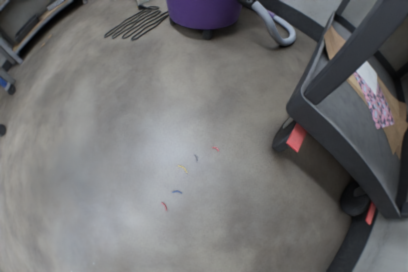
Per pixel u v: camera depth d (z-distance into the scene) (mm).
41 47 594
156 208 358
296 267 306
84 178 370
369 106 256
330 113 244
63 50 550
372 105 256
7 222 268
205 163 395
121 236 330
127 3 663
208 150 405
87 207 346
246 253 326
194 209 360
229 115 436
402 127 231
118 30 566
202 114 435
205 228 347
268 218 354
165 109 438
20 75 526
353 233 299
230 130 422
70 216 332
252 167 394
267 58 512
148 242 330
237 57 506
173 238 337
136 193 367
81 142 402
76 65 504
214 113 436
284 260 316
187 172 384
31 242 273
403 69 240
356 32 87
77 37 576
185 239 337
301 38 577
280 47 539
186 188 375
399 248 107
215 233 343
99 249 312
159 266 311
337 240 322
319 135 231
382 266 124
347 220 340
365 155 220
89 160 387
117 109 436
